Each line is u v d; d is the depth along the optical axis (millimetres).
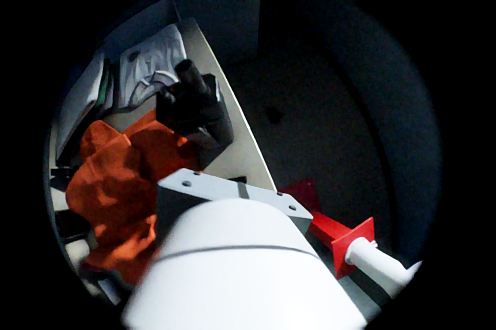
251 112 1157
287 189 1089
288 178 1107
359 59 813
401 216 874
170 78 225
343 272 353
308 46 1208
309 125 1135
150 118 220
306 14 962
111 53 377
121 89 224
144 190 205
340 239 366
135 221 176
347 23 639
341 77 1163
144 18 380
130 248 151
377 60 637
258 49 1213
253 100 1165
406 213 799
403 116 653
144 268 141
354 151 1105
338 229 496
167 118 94
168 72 226
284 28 1241
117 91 236
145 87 226
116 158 165
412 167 688
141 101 227
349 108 1137
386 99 764
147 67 227
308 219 81
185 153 213
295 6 982
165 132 168
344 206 1071
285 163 1117
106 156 159
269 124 1144
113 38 365
